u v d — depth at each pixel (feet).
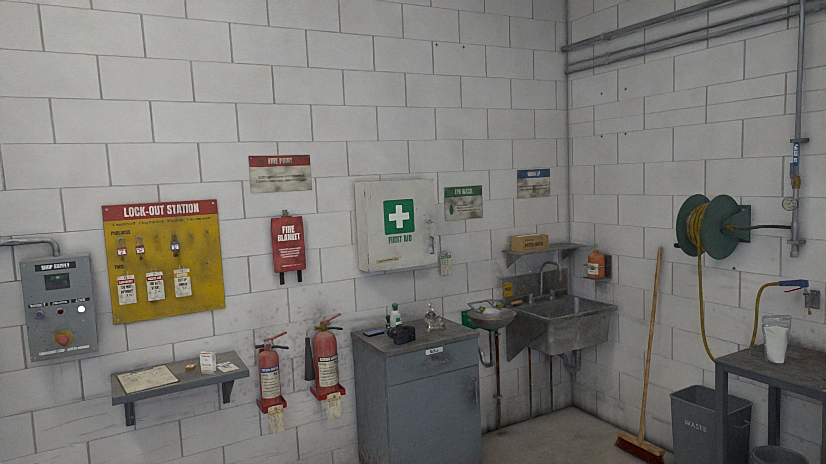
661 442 11.689
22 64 8.070
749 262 9.730
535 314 11.778
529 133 12.661
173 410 9.390
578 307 13.150
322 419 10.714
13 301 8.217
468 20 11.656
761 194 9.453
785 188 9.116
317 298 10.479
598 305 12.617
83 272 8.212
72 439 8.712
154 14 8.832
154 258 9.037
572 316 11.595
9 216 8.122
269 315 10.060
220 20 9.308
